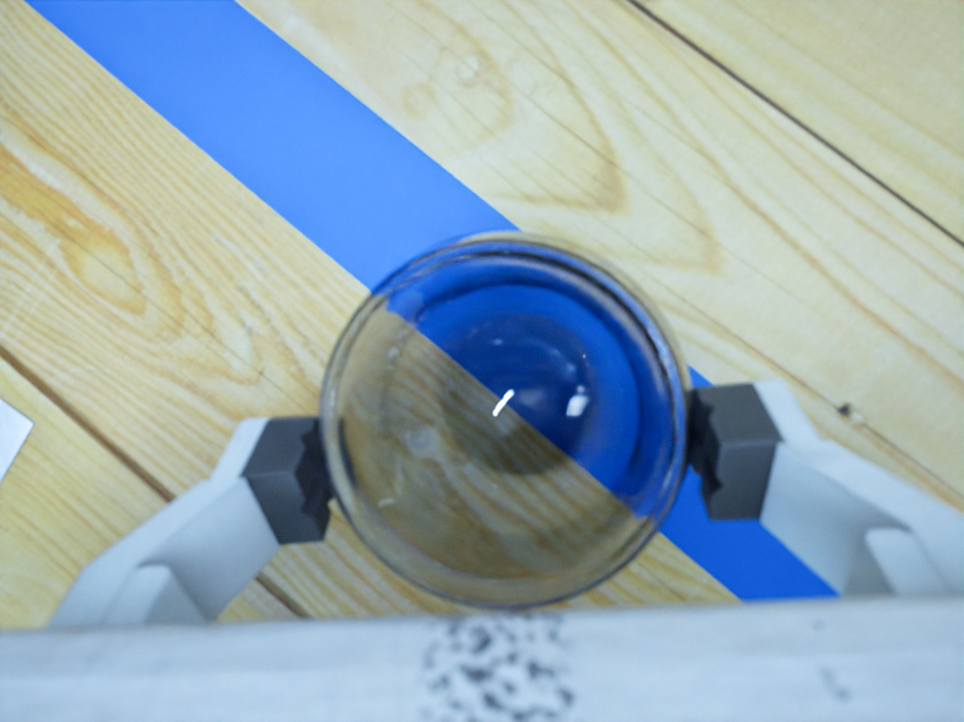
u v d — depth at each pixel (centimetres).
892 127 14.1
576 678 5.5
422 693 5.6
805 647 5.5
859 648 5.4
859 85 14.2
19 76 16.6
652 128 14.7
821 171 14.3
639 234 14.8
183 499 9.3
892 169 14.1
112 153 16.3
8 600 16.7
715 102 14.5
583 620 6.1
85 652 6.4
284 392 15.8
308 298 15.7
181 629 6.6
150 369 16.2
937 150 14.0
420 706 5.5
